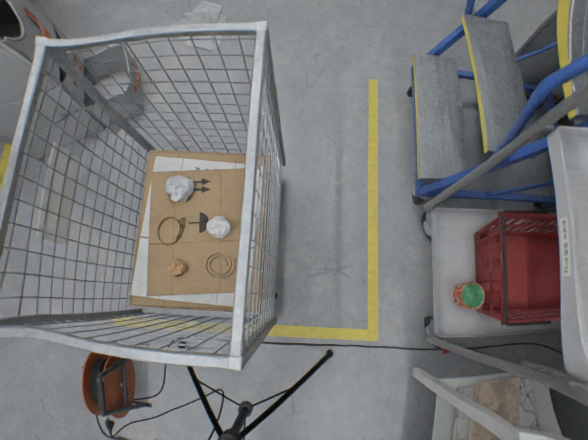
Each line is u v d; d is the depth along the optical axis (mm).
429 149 1108
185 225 1069
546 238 1156
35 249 1336
